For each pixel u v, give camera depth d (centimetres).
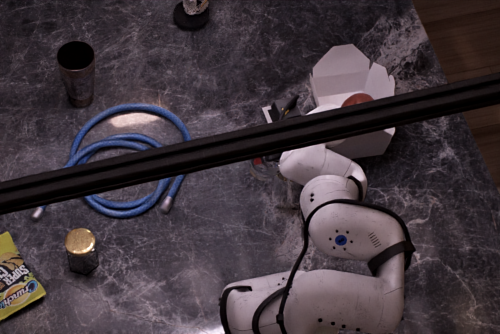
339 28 289.9
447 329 249.2
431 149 272.0
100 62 284.8
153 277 255.4
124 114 277.1
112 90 280.6
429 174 268.6
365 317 189.0
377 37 288.5
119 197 265.6
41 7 293.4
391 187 266.8
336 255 195.7
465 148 272.1
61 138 273.7
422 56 285.5
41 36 288.8
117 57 285.6
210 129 274.9
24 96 279.8
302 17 291.7
